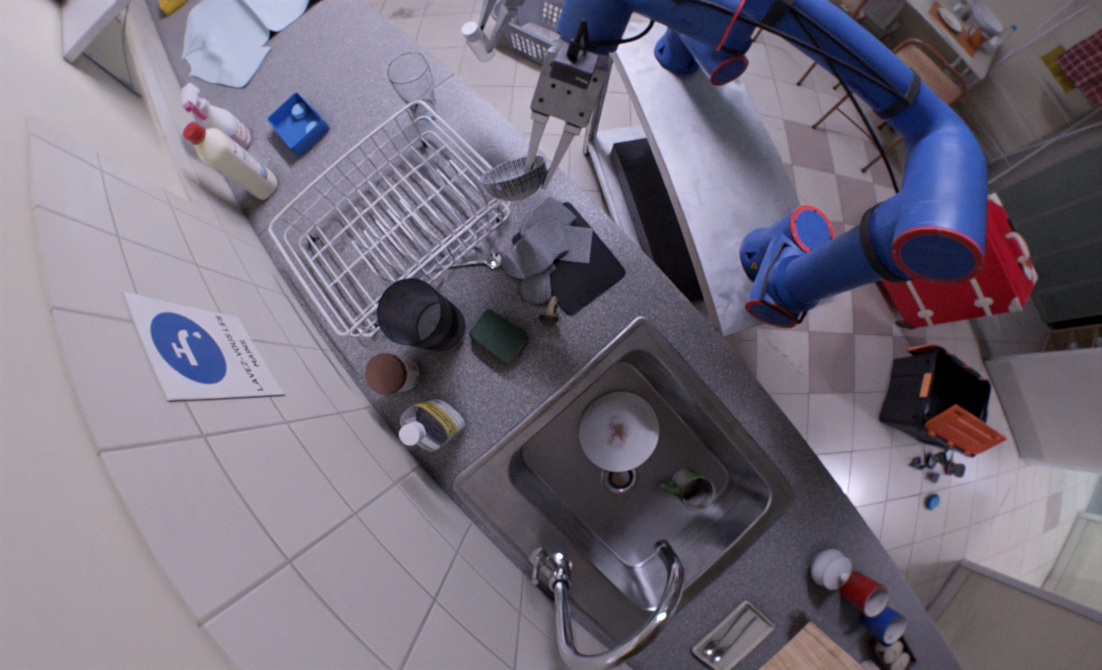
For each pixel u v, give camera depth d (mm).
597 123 1537
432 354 757
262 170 747
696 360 755
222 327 453
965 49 1139
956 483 1541
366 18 890
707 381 749
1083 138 986
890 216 387
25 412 144
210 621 178
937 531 1502
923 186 334
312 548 328
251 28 897
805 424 1613
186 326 380
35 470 132
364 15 892
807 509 706
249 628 200
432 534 553
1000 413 1595
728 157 974
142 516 188
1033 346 1656
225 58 854
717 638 662
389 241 790
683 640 666
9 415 131
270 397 458
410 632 338
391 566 411
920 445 1583
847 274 506
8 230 182
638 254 786
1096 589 1002
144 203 427
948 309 1307
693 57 960
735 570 689
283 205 805
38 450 141
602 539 862
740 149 979
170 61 898
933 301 1374
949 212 300
